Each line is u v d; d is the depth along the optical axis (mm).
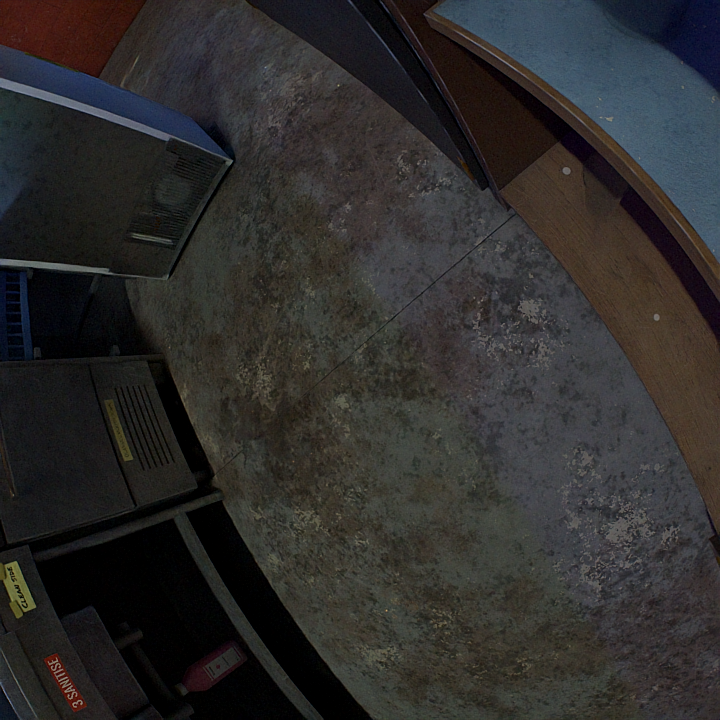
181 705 689
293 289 897
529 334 643
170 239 1043
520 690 632
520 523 654
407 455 768
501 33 178
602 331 577
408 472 768
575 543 599
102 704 402
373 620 827
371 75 468
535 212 527
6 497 519
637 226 449
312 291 869
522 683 632
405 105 476
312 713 735
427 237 729
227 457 1049
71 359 886
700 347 410
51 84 487
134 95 861
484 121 370
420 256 738
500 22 177
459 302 705
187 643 976
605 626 552
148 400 1032
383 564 806
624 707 496
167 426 1036
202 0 1208
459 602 715
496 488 679
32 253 693
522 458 654
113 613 854
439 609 739
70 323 1376
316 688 957
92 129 602
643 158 149
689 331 419
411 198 741
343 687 897
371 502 814
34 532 535
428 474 747
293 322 900
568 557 604
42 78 475
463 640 709
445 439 728
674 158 140
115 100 696
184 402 1149
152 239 990
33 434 658
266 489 975
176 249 1092
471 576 703
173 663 882
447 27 197
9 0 915
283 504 947
